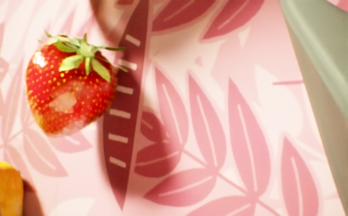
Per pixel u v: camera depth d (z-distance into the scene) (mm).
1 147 449
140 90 363
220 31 328
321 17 85
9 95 446
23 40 438
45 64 347
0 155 449
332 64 71
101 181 380
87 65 350
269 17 309
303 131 294
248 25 317
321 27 81
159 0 357
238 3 322
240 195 315
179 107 343
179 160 341
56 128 361
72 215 396
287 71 301
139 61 365
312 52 77
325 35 79
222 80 326
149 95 358
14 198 417
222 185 322
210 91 330
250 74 315
